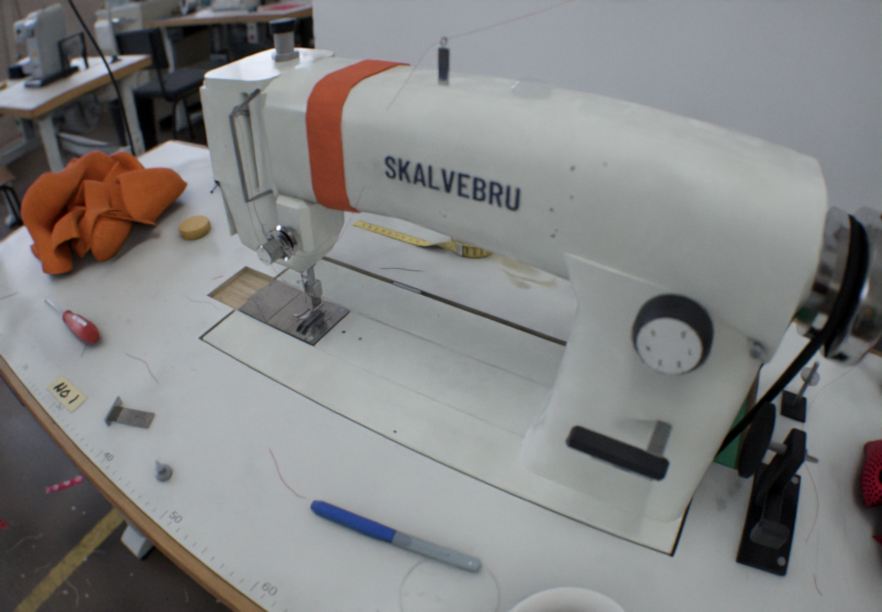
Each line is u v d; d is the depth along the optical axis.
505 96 0.321
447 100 0.322
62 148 2.451
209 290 0.608
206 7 2.866
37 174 2.840
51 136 1.596
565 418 0.385
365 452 0.440
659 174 0.267
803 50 0.522
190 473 0.414
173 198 0.740
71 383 0.484
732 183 0.251
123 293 0.604
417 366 0.518
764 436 0.335
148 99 2.758
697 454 0.340
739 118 0.626
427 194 0.348
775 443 0.353
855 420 0.439
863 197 0.567
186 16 2.629
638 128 0.283
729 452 1.031
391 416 0.471
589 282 0.318
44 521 1.084
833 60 0.503
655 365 0.300
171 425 0.453
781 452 0.349
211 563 0.352
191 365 0.513
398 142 0.337
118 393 0.479
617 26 0.652
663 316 0.282
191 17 2.553
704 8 0.571
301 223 0.426
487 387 0.497
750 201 0.246
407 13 0.806
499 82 0.346
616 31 0.657
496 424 0.464
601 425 0.369
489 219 0.335
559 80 0.744
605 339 0.332
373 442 0.448
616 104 0.316
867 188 0.557
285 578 0.348
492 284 0.616
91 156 0.716
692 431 0.331
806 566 0.328
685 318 0.276
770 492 0.349
